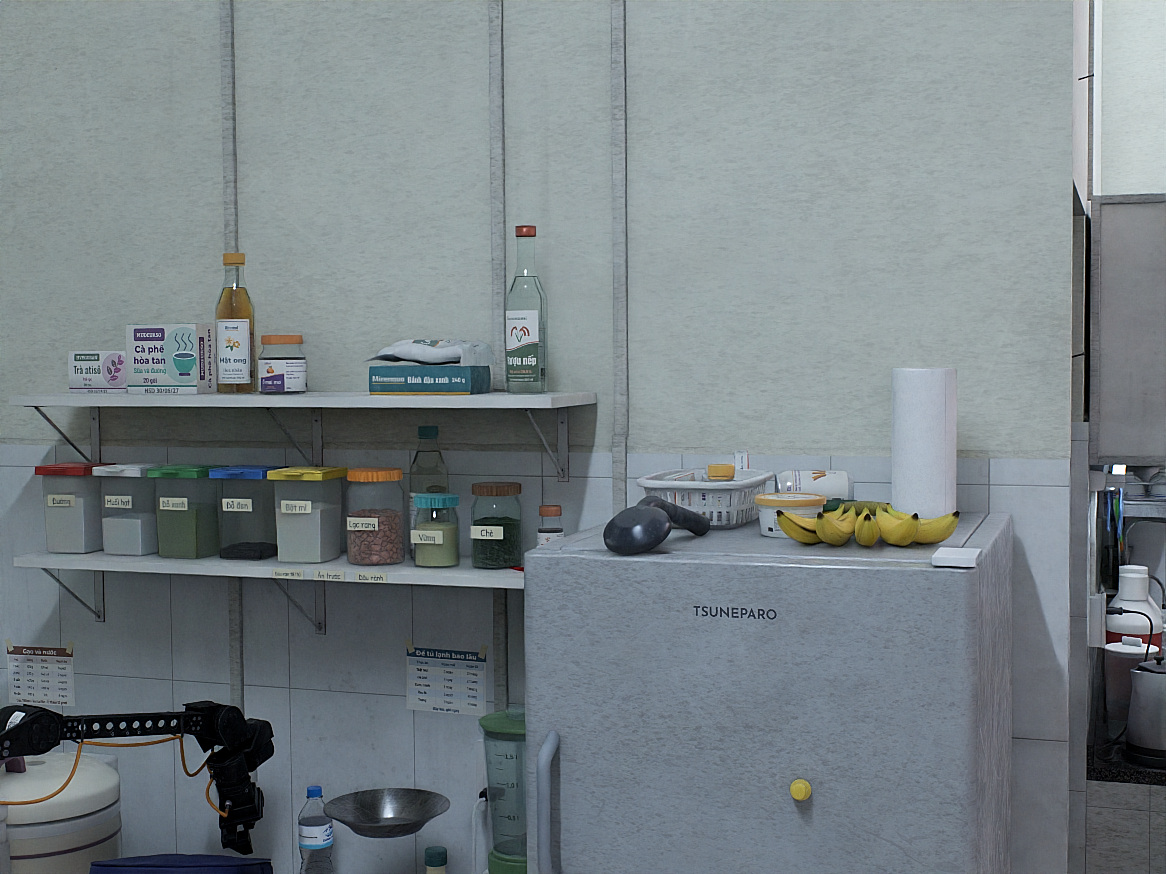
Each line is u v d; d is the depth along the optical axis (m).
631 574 1.997
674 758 1.992
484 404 2.533
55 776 2.664
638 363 2.696
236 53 2.912
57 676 3.097
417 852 2.865
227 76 2.906
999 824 2.254
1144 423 3.627
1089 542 3.776
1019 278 2.488
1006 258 2.493
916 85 2.523
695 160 2.645
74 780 2.665
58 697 3.098
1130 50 5.426
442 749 2.838
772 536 2.179
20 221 3.084
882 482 2.561
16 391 3.108
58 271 3.062
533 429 2.763
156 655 3.021
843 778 1.924
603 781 2.026
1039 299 2.480
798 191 2.592
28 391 3.099
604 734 2.022
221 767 2.704
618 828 2.022
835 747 1.925
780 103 2.594
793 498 2.187
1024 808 2.516
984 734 2.004
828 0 2.561
